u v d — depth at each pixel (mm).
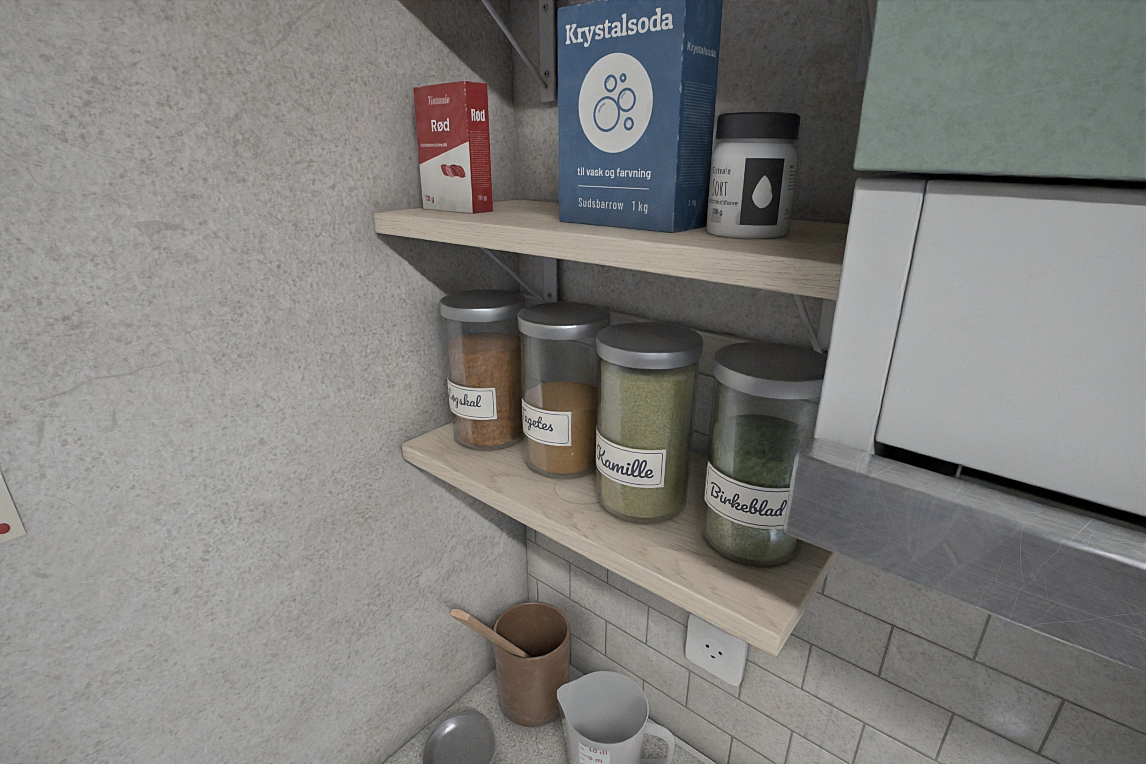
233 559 596
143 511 519
